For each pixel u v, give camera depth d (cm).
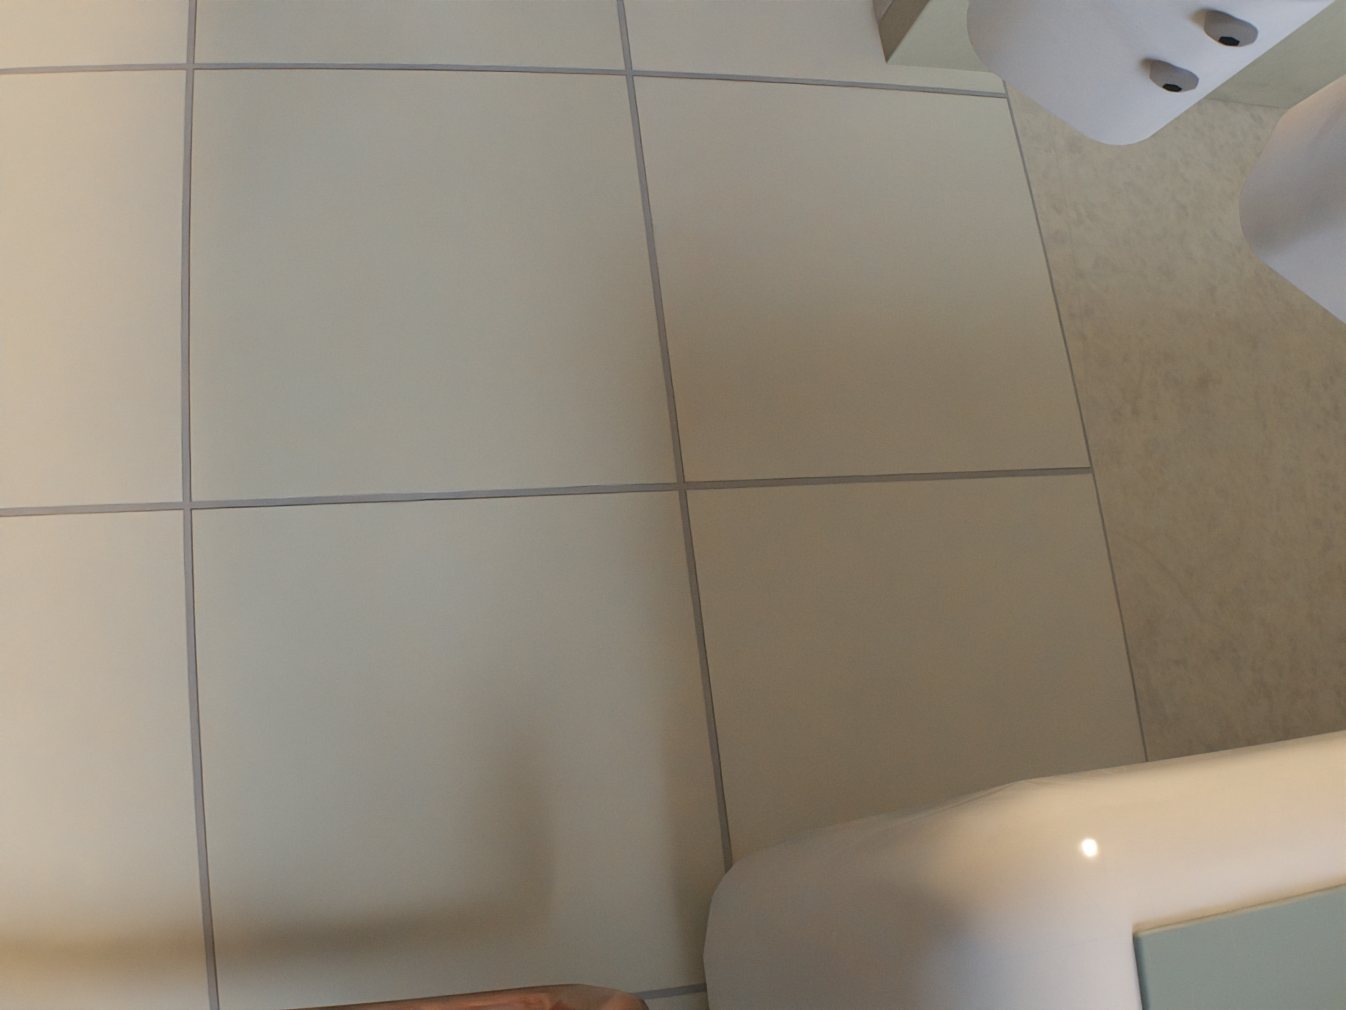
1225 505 49.9
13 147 41.8
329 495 41.2
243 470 40.7
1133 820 24.2
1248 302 53.2
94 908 36.0
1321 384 53.0
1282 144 7.7
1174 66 6.6
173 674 38.5
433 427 42.6
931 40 50.0
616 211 46.5
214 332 41.8
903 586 45.0
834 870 29.5
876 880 27.0
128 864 36.6
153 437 40.3
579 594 42.2
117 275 41.5
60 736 37.1
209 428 40.9
